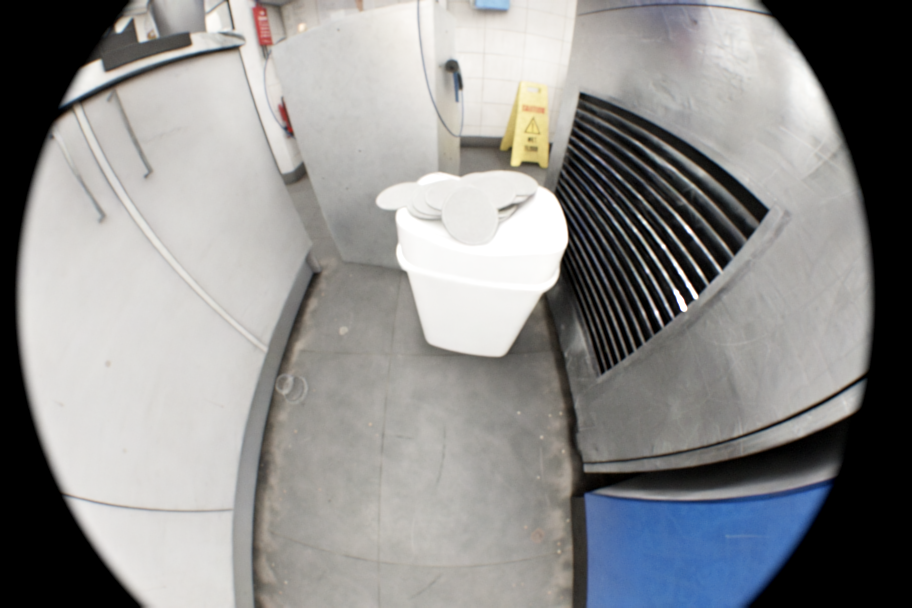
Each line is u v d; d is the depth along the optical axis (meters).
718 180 0.131
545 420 0.583
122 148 0.105
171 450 0.202
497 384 0.656
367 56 0.350
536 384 0.649
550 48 1.071
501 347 0.646
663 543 0.127
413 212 0.385
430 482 0.498
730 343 0.134
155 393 0.203
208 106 0.257
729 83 0.068
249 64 0.762
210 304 0.367
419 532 0.416
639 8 0.114
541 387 0.642
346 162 0.591
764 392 0.083
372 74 0.386
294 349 0.721
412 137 0.508
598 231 0.376
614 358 0.351
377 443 0.557
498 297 0.451
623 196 0.308
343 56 0.348
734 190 0.114
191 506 0.190
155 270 0.225
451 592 0.310
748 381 0.105
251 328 0.504
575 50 0.311
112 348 0.131
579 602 0.223
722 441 0.123
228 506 0.282
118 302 0.149
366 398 0.633
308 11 0.764
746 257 0.107
